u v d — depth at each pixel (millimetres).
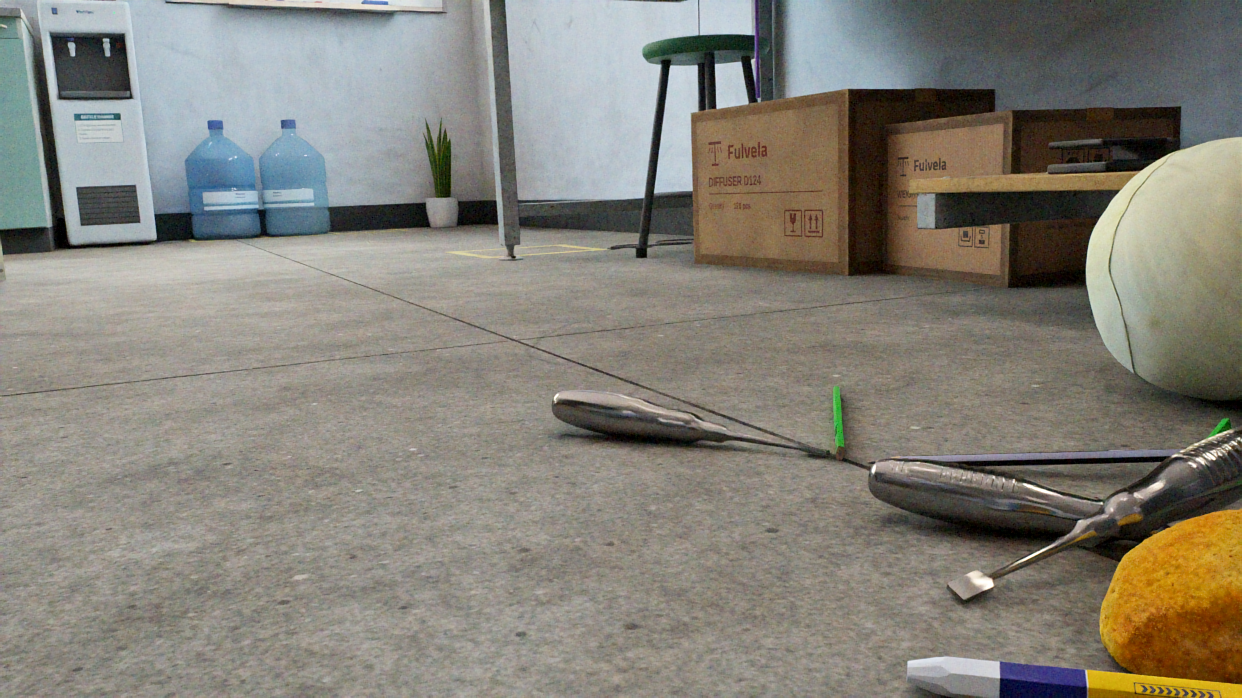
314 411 795
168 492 592
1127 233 664
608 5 3471
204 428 753
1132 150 1052
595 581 430
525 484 574
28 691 356
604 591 419
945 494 465
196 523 533
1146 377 703
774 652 360
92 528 532
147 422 782
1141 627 323
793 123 1746
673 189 3193
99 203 3908
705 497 537
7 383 981
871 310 1238
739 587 417
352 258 2671
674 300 1434
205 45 4324
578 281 1782
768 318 1208
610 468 599
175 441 716
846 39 2361
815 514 503
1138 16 1684
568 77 3848
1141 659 323
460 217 4882
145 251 3479
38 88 3979
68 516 554
